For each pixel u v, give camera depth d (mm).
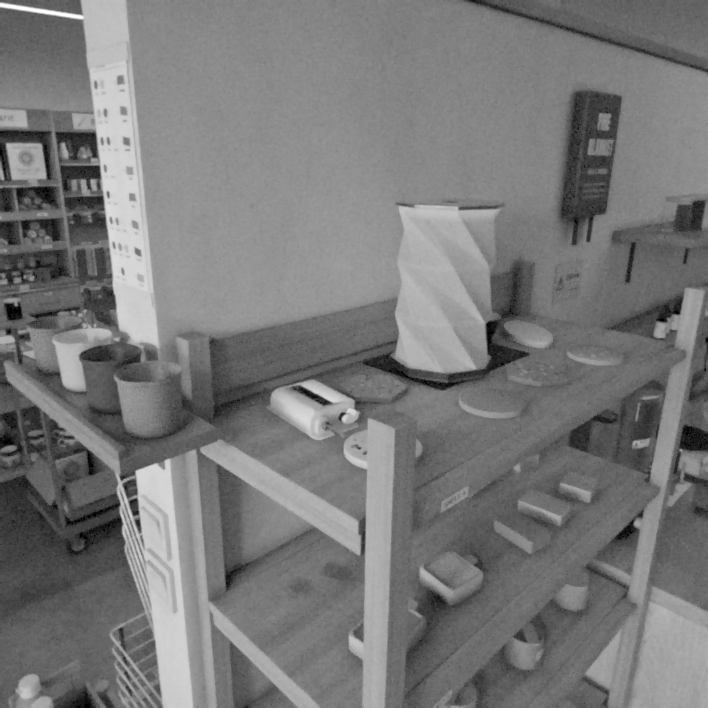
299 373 996
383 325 1105
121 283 841
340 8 884
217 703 993
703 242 1618
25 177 4540
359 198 1000
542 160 1372
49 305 4701
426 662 818
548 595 948
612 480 1280
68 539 2856
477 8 1096
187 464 874
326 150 927
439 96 1079
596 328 1307
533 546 1040
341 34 896
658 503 1268
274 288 919
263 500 1006
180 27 727
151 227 760
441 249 919
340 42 898
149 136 731
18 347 3036
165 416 696
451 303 956
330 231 972
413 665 813
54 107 4781
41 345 879
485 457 746
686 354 1166
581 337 1241
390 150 1024
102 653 2317
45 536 3017
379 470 572
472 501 1199
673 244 1617
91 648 2340
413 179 1082
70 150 4853
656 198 1897
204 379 828
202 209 803
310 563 1014
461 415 866
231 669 998
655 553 1315
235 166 823
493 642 853
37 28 4576
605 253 1726
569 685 1143
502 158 1260
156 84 723
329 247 978
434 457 745
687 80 1851
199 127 774
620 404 1469
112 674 2224
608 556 1480
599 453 1526
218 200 817
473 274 941
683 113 1890
